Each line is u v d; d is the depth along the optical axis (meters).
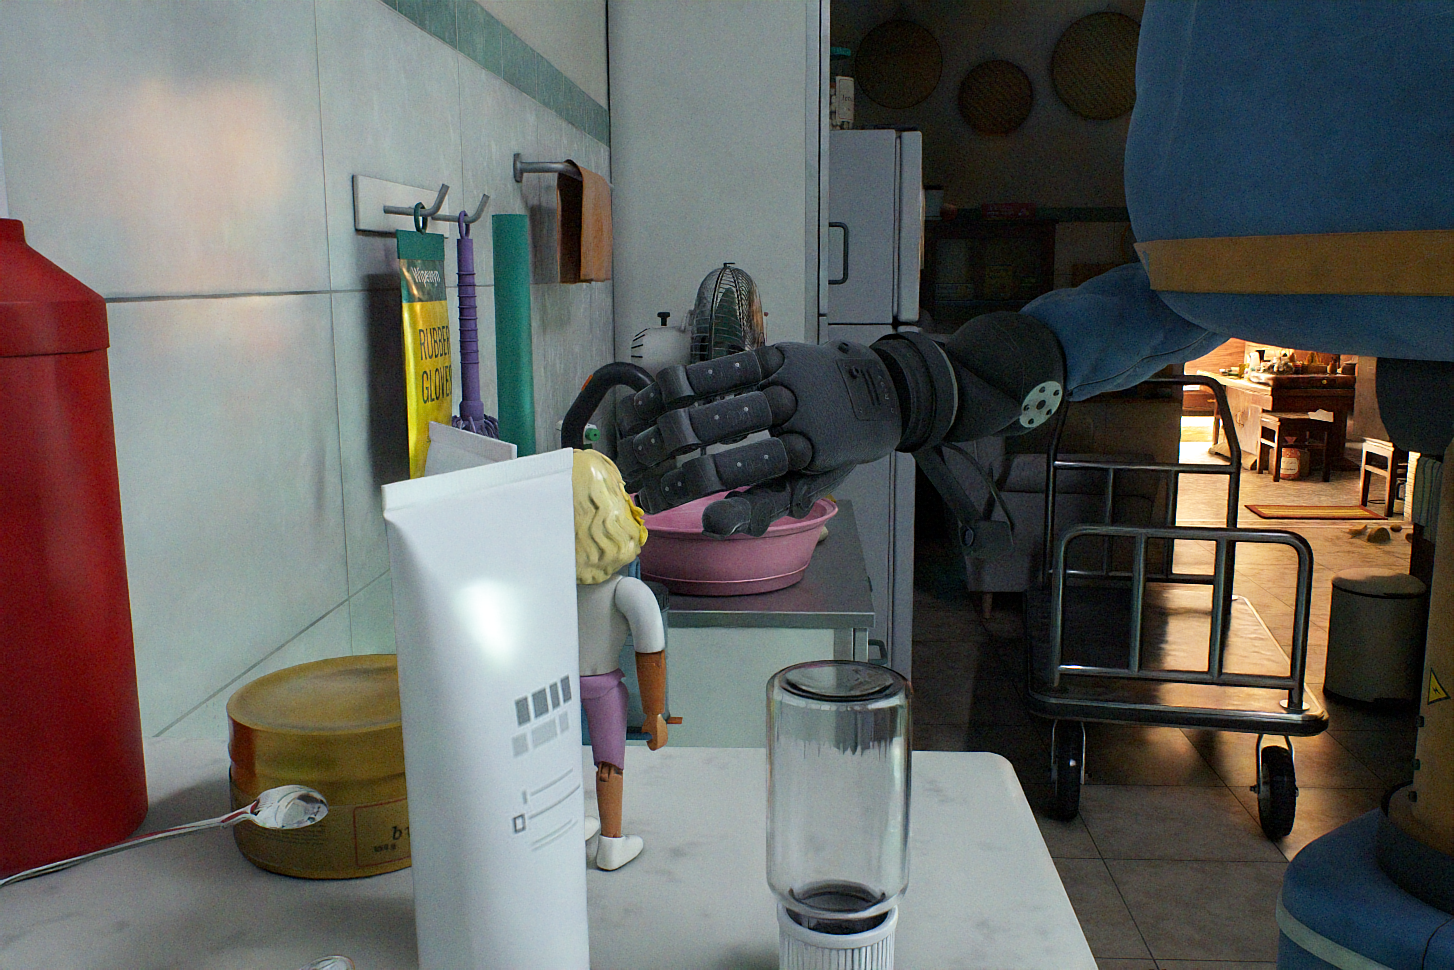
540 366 1.745
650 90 2.340
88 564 0.399
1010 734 3.395
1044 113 5.848
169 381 0.722
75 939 0.359
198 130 0.755
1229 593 3.672
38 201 0.597
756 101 2.332
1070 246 5.942
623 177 2.371
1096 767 3.165
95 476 0.401
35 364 0.377
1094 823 2.843
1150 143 0.654
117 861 0.408
